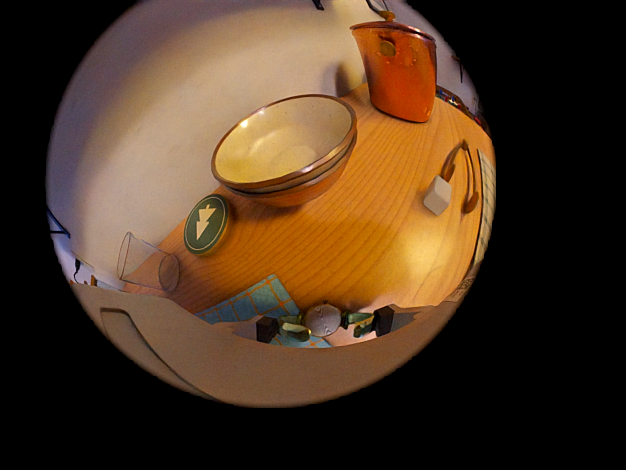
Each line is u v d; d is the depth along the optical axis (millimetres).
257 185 79
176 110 138
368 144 152
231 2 61
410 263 56
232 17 86
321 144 151
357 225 105
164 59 85
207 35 93
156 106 118
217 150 144
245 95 179
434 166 81
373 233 93
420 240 61
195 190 216
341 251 98
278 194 85
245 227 157
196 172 202
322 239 113
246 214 169
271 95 200
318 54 185
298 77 201
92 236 88
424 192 79
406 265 58
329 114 133
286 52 161
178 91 125
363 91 254
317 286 87
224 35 104
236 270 125
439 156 79
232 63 140
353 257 90
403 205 89
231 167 149
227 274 125
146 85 92
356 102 230
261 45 138
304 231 125
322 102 133
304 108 158
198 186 216
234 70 148
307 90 226
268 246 131
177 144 163
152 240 203
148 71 82
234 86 163
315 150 158
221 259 140
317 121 156
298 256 112
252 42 129
